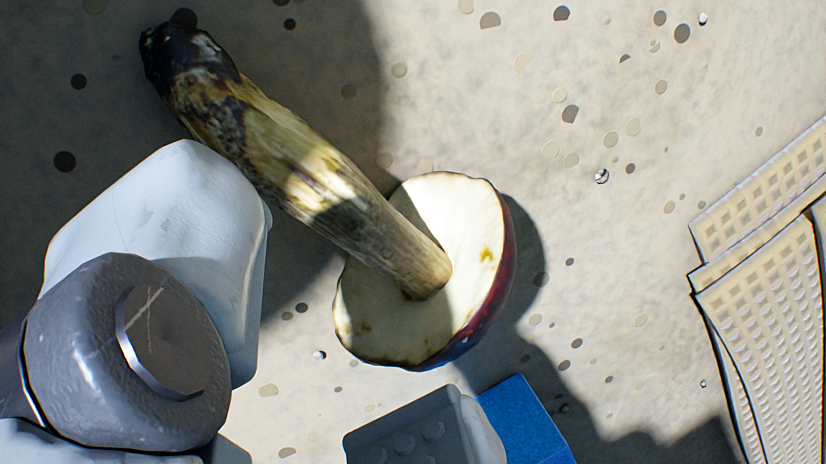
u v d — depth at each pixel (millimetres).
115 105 96
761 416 169
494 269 93
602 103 123
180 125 101
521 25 111
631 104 125
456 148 119
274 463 143
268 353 128
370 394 141
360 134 112
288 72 103
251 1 95
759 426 176
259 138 90
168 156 51
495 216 98
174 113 92
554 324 148
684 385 178
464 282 99
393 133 113
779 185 142
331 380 136
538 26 112
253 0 95
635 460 189
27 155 95
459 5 106
